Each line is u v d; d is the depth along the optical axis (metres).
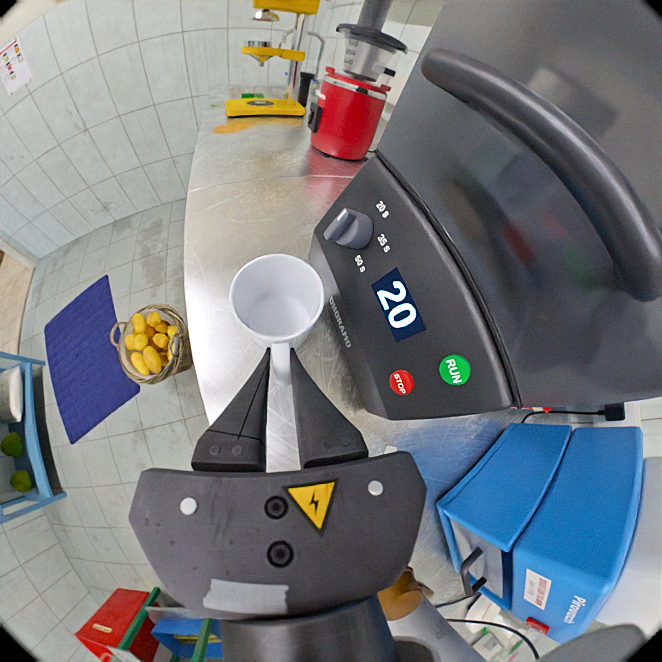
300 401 0.105
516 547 0.073
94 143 0.427
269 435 0.192
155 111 0.525
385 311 0.153
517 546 0.073
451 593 0.133
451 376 0.113
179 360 0.641
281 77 0.662
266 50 0.241
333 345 0.246
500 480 0.169
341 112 0.290
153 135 0.648
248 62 0.510
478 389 0.102
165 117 0.594
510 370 0.086
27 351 0.460
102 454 0.550
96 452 0.537
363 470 0.062
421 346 0.133
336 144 0.364
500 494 0.147
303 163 0.369
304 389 0.116
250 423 0.082
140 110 0.463
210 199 0.274
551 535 0.058
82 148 0.390
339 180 0.373
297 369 0.137
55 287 0.675
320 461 0.073
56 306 0.654
